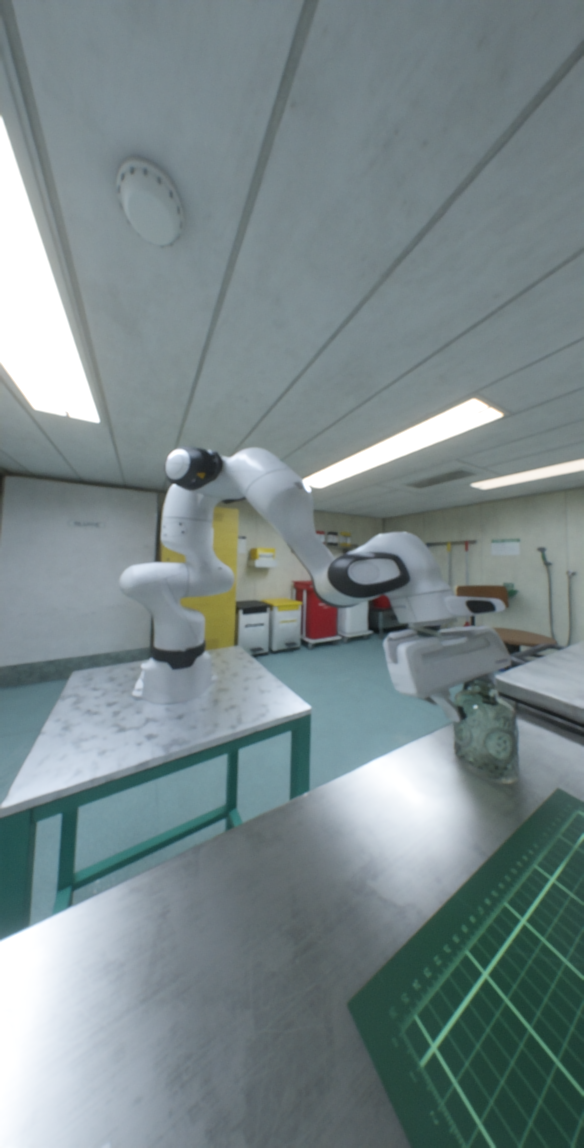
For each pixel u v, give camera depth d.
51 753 0.401
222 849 0.218
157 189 0.414
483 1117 0.114
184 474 0.458
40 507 1.920
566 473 1.776
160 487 2.283
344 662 2.331
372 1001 0.143
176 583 0.563
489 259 0.525
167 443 1.397
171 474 0.471
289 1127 0.112
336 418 1.126
